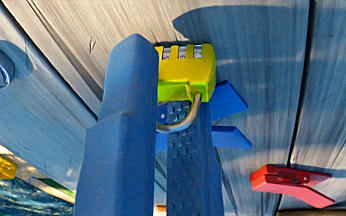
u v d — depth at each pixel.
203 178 0.095
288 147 0.191
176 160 0.106
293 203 0.321
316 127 0.167
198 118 0.109
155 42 0.117
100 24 0.110
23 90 0.151
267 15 0.101
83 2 0.101
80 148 0.212
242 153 0.201
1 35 0.115
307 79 0.132
